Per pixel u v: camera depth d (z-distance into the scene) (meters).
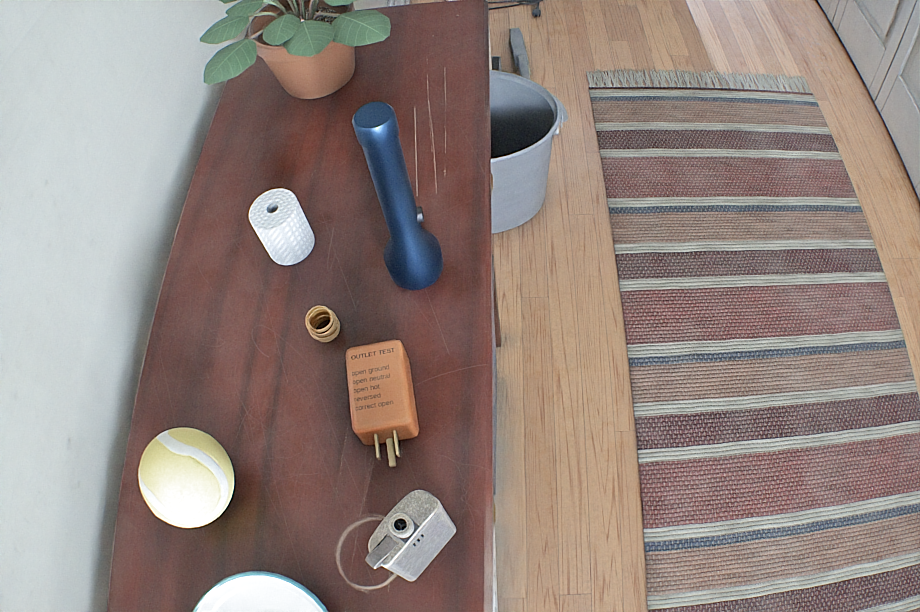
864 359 1.235
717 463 1.172
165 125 0.588
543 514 1.167
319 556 0.408
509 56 1.753
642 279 1.374
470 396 0.453
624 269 1.389
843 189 1.448
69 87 0.425
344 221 0.535
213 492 0.387
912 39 1.302
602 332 1.330
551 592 1.097
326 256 0.519
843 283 1.325
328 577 0.400
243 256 0.528
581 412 1.254
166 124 0.590
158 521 0.425
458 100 0.591
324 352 0.479
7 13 0.334
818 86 1.634
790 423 1.192
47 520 0.389
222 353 0.486
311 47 0.504
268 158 0.579
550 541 1.142
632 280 1.375
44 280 0.409
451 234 0.519
